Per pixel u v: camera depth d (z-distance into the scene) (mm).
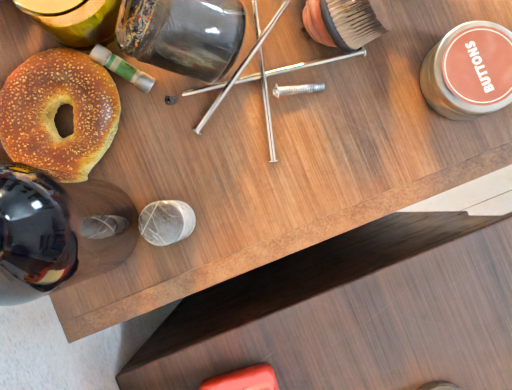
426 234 700
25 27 522
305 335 593
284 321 594
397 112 521
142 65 521
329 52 522
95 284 515
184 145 519
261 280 911
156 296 515
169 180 518
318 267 795
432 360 593
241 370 579
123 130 519
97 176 518
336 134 520
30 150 494
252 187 518
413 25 523
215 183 518
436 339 594
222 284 1100
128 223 461
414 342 594
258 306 668
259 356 593
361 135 520
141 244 516
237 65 522
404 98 521
